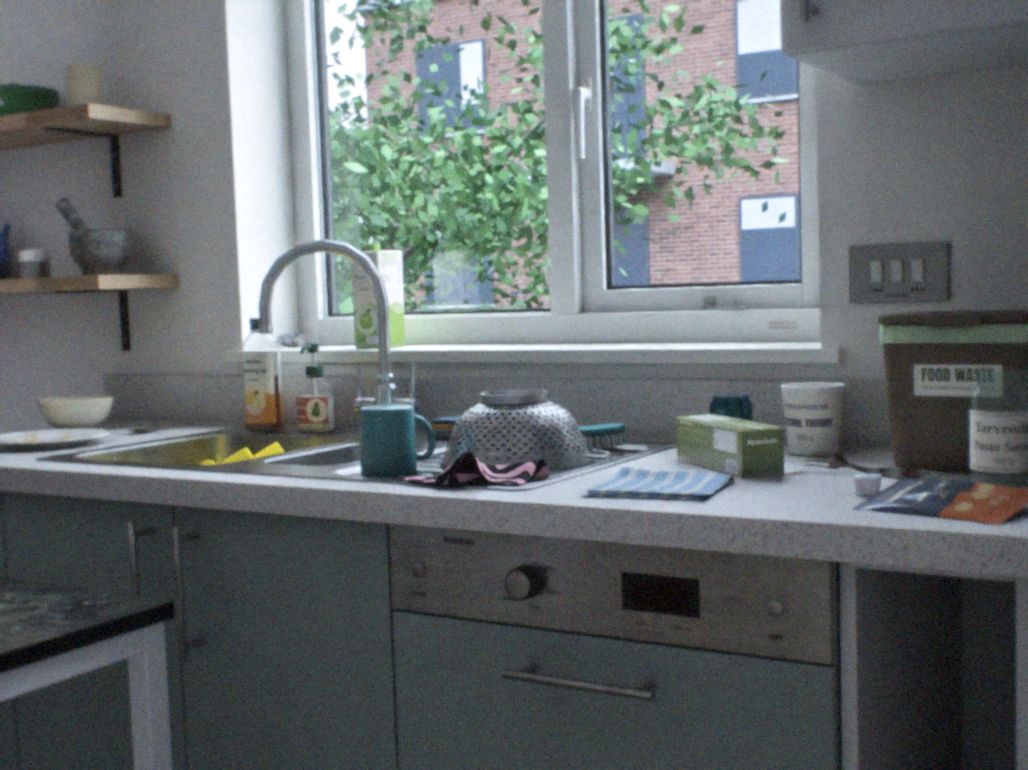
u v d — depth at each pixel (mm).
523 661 1573
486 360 2234
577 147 2304
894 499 1384
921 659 1615
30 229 2871
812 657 1374
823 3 1560
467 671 1620
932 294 1836
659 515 1414
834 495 1482
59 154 2800
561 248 2353
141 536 1916
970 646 1808
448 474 1663
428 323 2525
